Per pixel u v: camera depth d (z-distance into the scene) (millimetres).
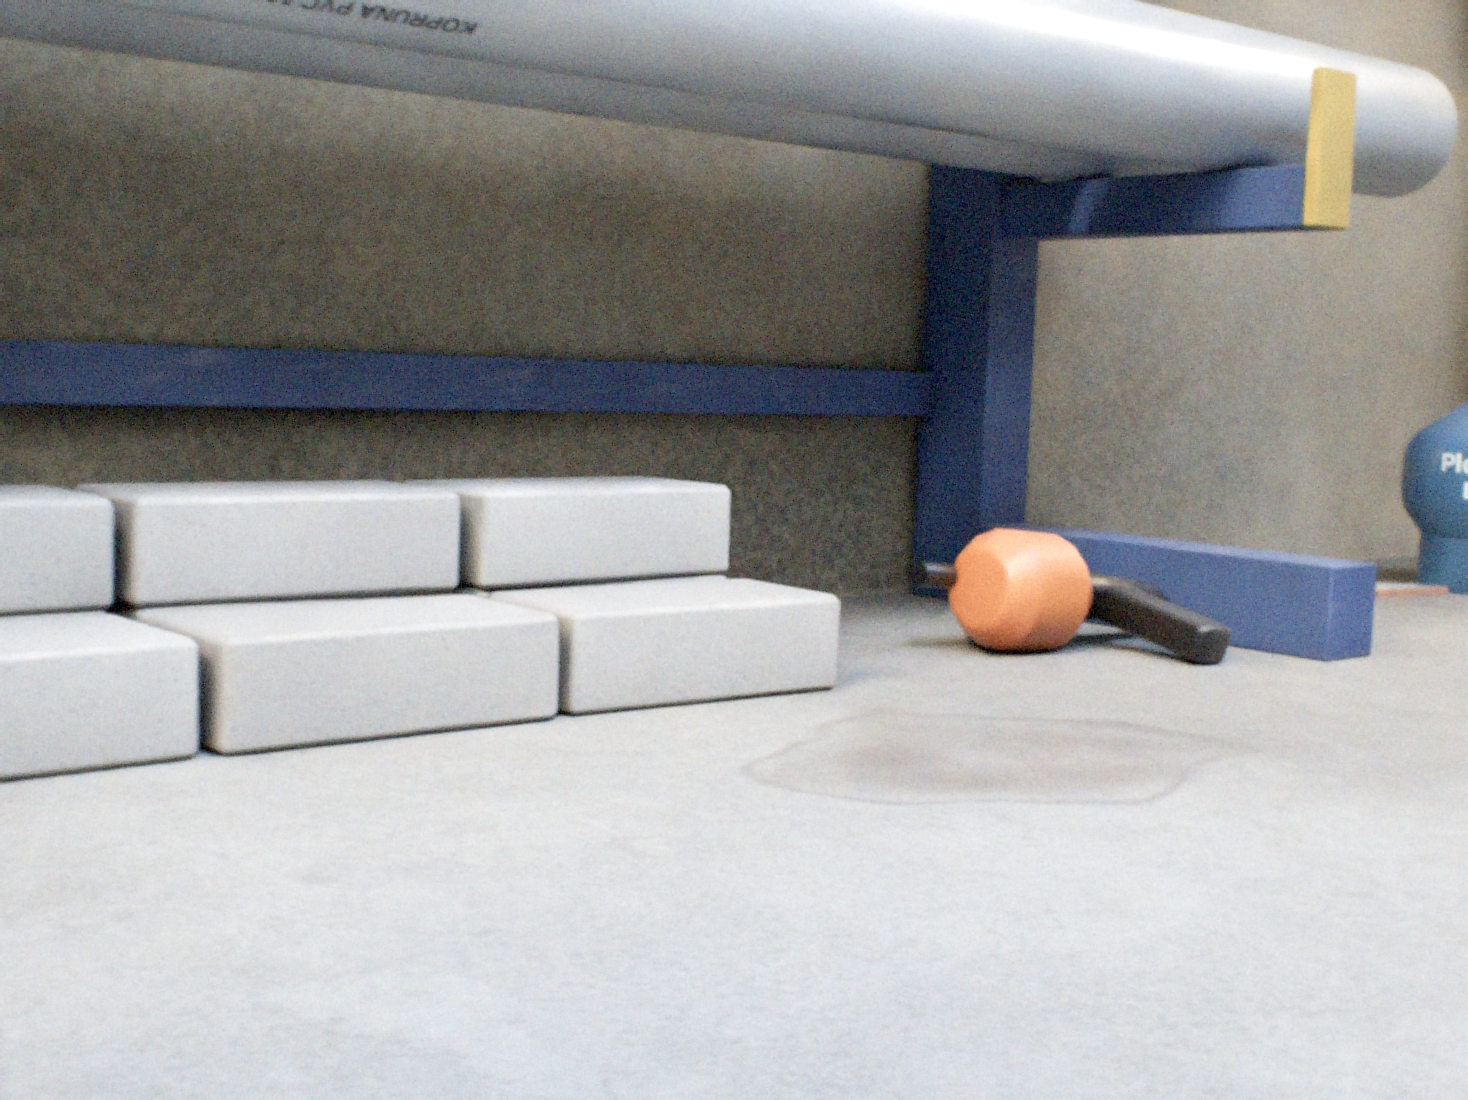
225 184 1257
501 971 617
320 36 969
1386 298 2161
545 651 1032
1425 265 2206
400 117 1335
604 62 1049
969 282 1622
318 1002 581
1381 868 788
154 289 1233
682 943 653
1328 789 938
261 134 1270
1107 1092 531
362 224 1324
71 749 869
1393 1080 548
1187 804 894
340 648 951
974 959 647
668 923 676
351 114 1311
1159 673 1288
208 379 1229
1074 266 1811
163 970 606
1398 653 1425
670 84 1097
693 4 1047
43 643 875
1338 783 953
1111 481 1877
